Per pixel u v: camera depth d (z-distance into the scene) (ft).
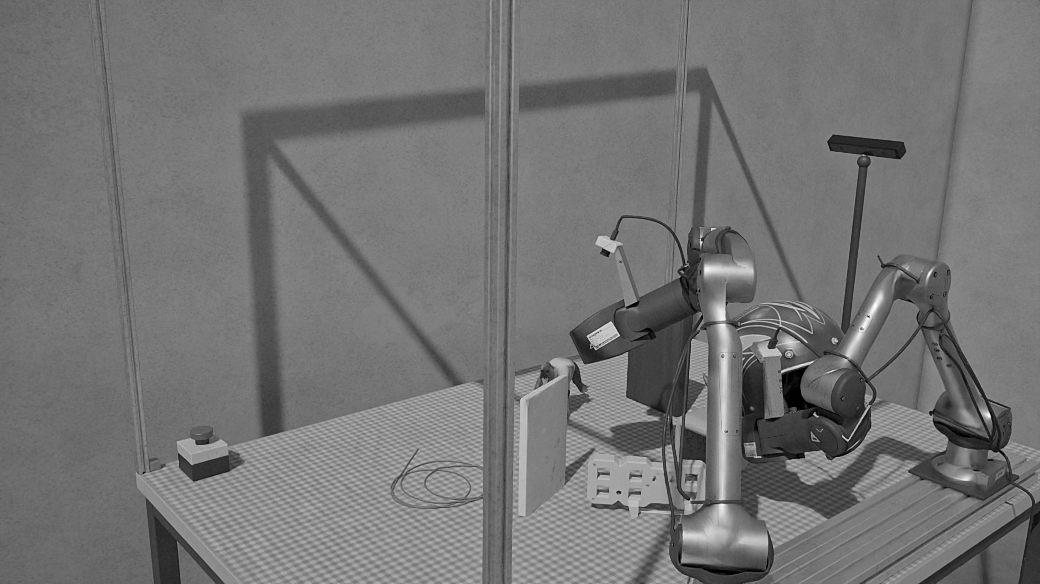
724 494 3.898
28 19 5.166
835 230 10.549
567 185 7.898
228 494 5.299
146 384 6.023
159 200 5.822
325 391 6.865
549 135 7.658
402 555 4.709
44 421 5.681
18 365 5.521
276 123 6.185
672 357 6.416
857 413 4.448
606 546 4.825
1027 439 11.598
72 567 5.983
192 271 6.050
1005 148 11.273
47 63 5.271
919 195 11.527
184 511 5.103
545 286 7.992
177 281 6.003
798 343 5.862
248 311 6.351
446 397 6.774
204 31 5.769
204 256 6.078
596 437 6.140
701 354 7.794
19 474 5.658
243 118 6.040
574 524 5.038
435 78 6.868
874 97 10.456
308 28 6.180
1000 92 11.219
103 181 5.593
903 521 4.862
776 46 9.206
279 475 5.537
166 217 5.871
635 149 8.306
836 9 9.676
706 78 8.679
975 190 11.633
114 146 5.027
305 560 4.649
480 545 4.814
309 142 6.360
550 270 7.988
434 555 4.714
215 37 5.818
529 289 7.887
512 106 2.421
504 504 2.729
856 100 10.253
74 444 5.823
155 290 5.928
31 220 5.395
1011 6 10.974
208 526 4.953
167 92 5.711
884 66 10.446
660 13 8.135
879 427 6.377
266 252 6.340
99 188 5.587
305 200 6.435
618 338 5.100
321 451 5.864
